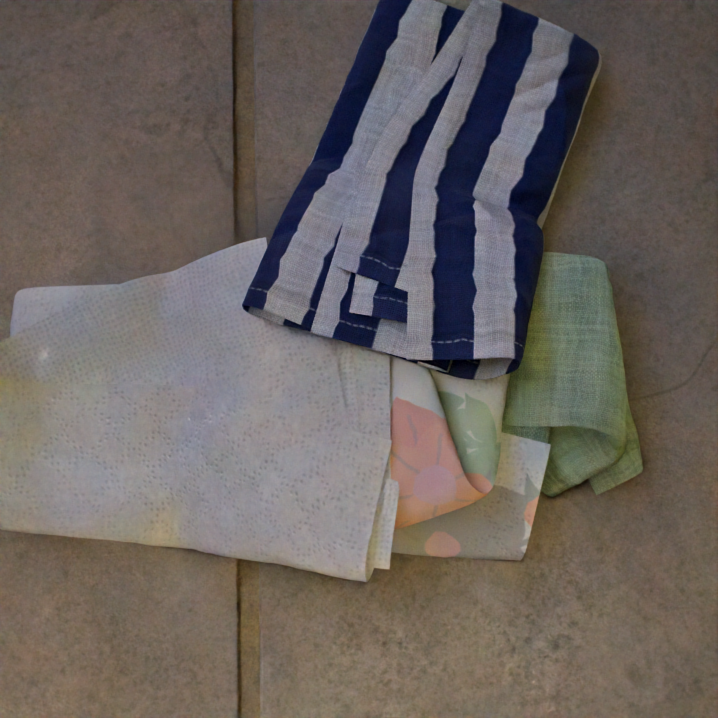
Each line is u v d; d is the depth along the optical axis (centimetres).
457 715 48.1
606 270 48.6
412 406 46.8
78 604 48.9
